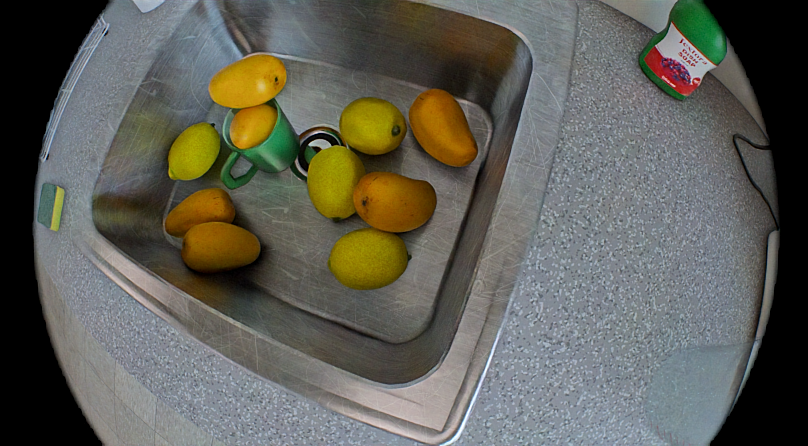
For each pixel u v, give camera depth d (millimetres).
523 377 292
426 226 492
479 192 459
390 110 446
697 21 203
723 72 319
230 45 512
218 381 300
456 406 287
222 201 454
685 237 306
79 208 339
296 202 505
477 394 289
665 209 312
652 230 309
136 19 403
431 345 373
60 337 1210
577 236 312
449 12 365
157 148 453
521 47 362
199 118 523
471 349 297
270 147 437
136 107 381
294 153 502
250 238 447
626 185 318
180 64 431
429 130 455
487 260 309
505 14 355
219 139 494
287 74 544
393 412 289
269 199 507
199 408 295
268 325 343
